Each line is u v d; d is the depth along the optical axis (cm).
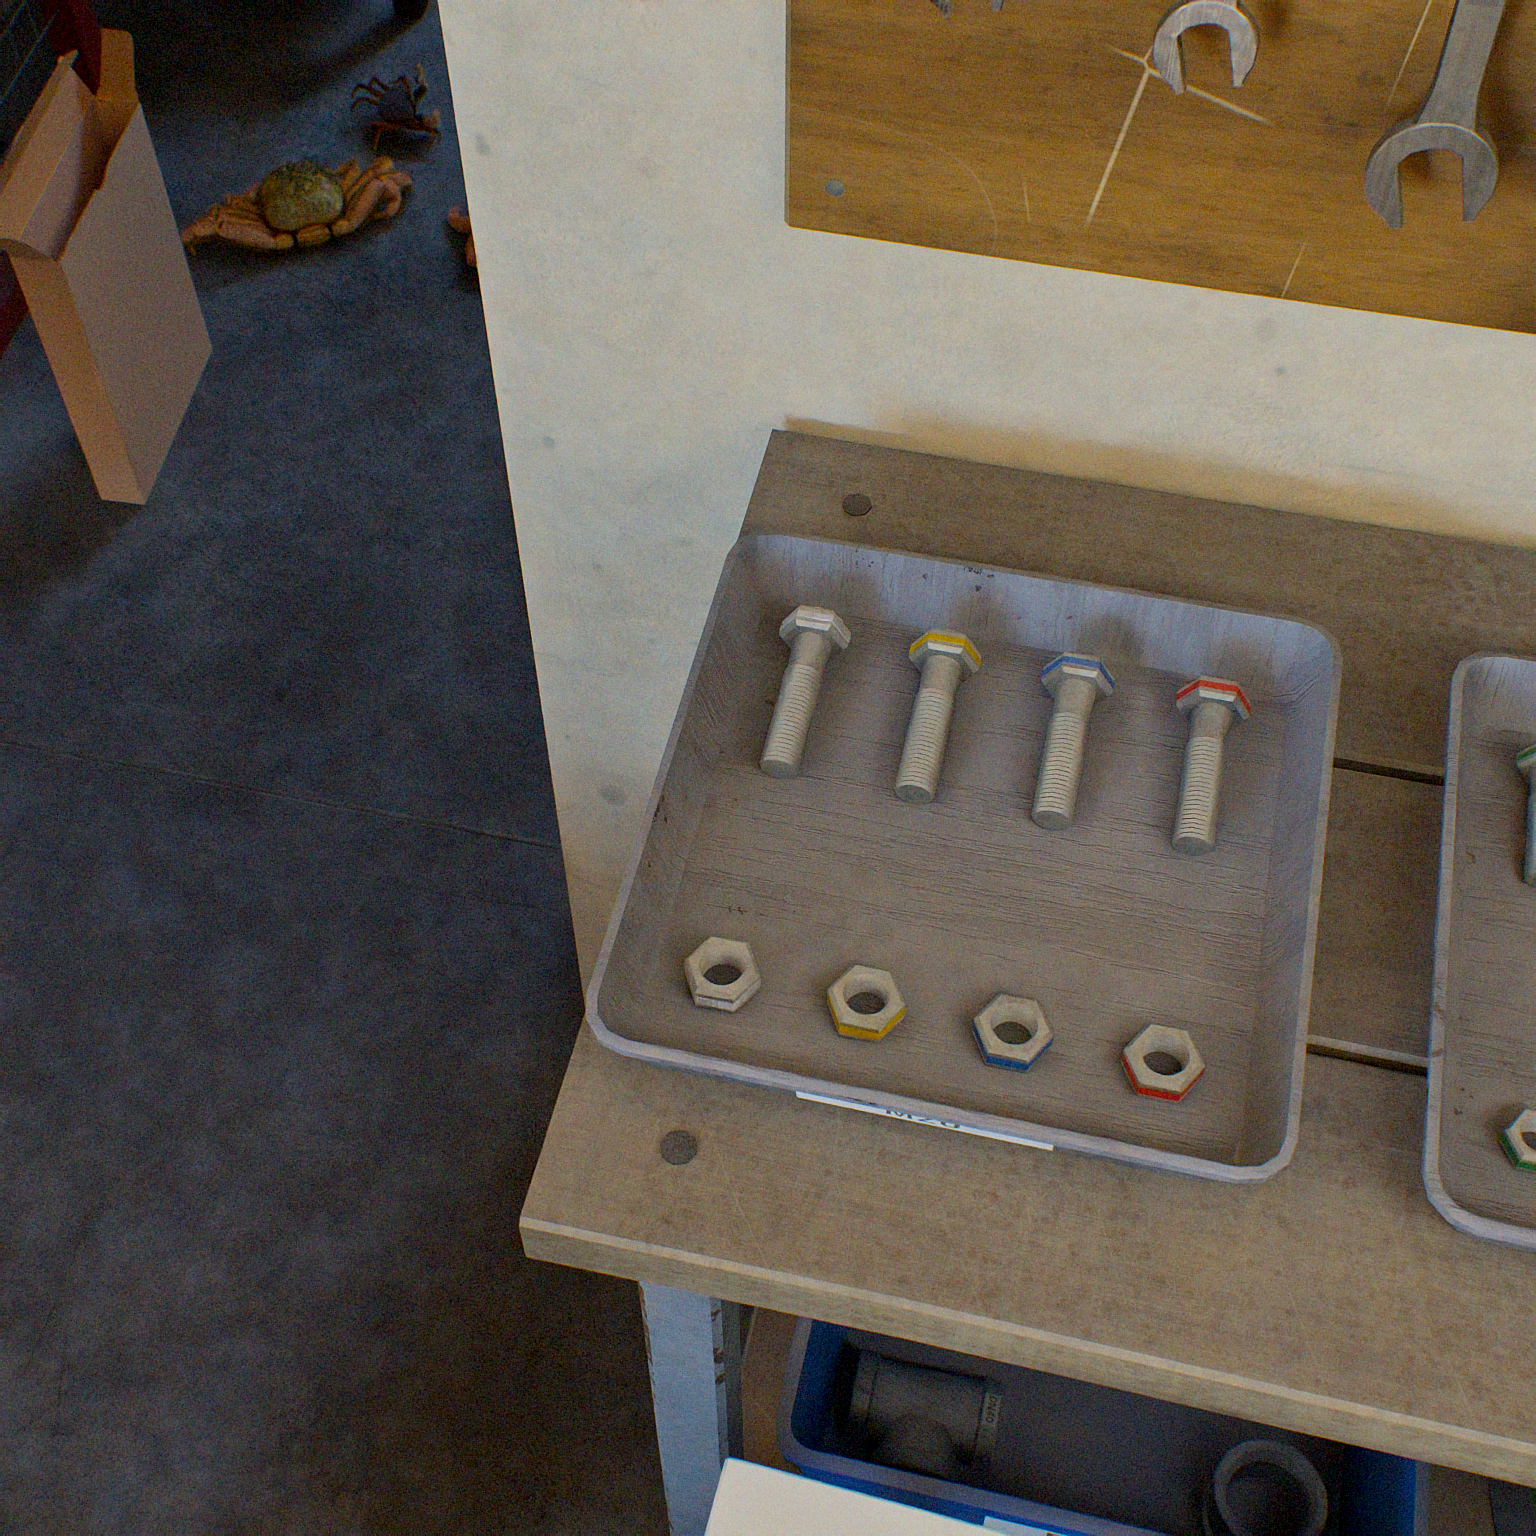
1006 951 96.7
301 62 273.2
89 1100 188.8
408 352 242.9
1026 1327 87.2
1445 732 104.3
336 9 279.4
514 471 126.4
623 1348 175.5
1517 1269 88.5
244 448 234.3
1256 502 114.7
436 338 244.2
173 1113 188.0
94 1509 168.6
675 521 126.7
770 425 118.4
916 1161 91.4
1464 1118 91.9
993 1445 145.3
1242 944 96.9
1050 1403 152.0
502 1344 175.8
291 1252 180.5
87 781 208.7
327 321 245.9
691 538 127.6
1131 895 98.4
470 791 207.7
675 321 113.7
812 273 108.9
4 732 212.2
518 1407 172.8
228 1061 190.9
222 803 207.1
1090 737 103.6
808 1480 93.2
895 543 111.6
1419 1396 85.5
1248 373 107.7
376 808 206.6
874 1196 90.5
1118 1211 90.1
